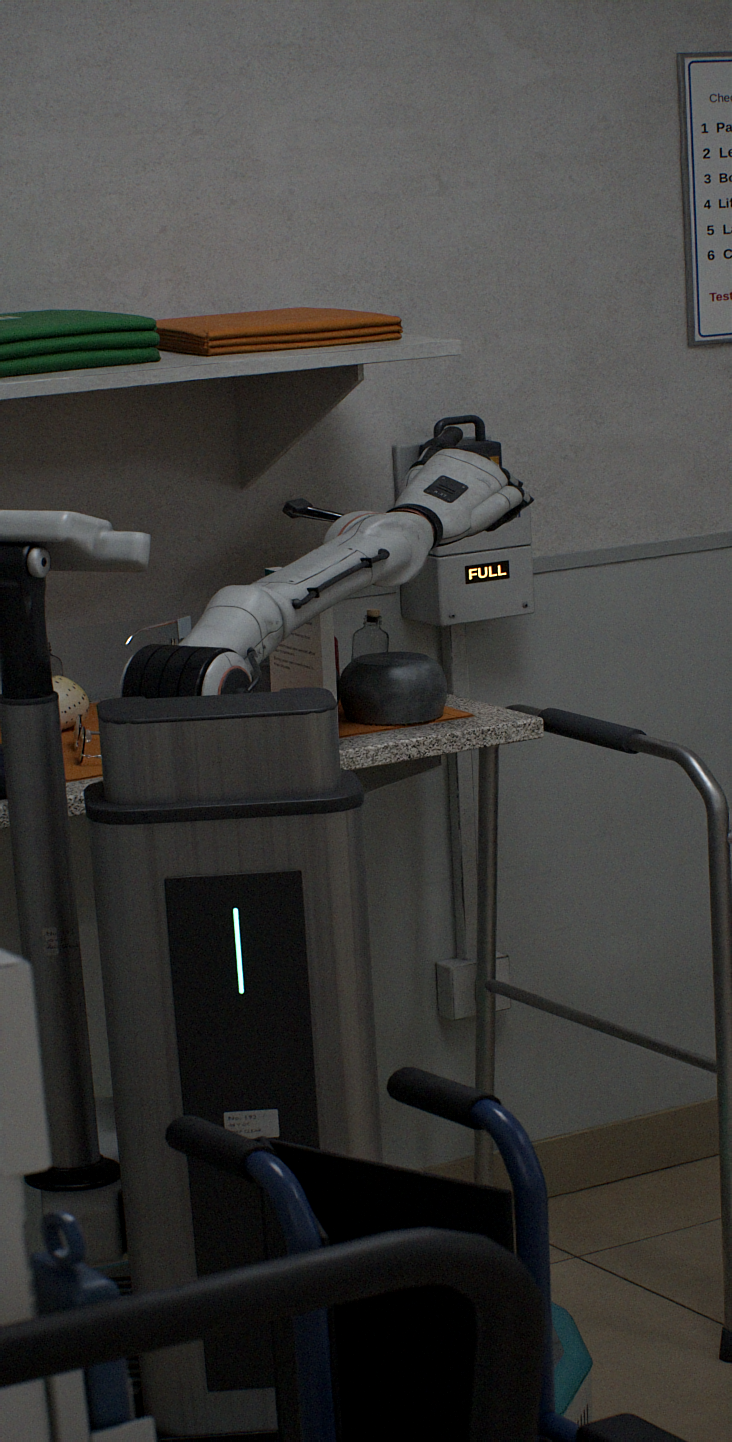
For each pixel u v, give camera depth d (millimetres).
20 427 3601
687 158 3978
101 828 2813
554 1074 4201
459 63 3787
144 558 2927
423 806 3999
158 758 2804
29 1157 1326
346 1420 2330
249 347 3450
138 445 3683
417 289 3828
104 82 3556
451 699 3647
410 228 3804
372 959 4010
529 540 3885
